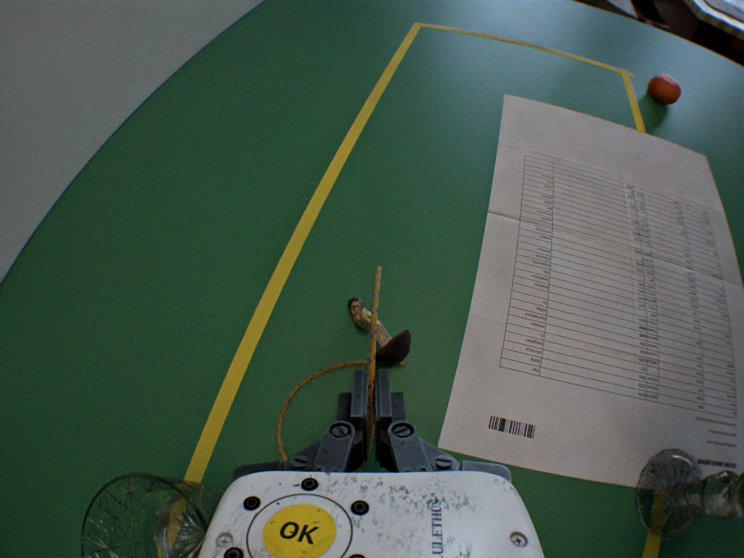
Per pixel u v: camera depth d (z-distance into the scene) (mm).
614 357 252
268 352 270
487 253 302
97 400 253
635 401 234
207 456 233
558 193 331
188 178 367
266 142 385
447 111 396
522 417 237
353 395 158
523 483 216
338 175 353
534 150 361
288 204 338
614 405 235
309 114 405
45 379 262
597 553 187
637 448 218
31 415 245
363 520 89
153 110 446
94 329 285
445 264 299
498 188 336
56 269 321
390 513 92
